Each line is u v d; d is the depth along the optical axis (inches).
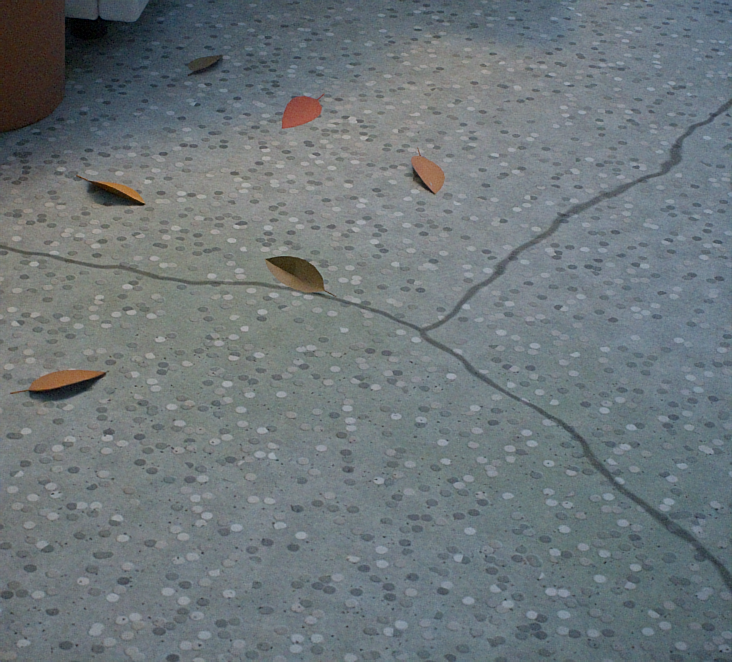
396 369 62.67
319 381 61.85
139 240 68.83
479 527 55.91
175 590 52.84
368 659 50.91
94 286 66.02
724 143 77.87
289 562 54.11
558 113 79.40
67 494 56.19
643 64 83.98
